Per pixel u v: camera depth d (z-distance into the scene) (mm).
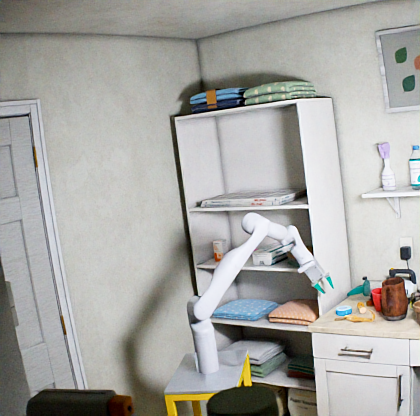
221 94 3155
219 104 3136
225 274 2461
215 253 3381
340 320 2752
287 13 3012
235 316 3312
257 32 3297
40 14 2258
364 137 3030
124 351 3013
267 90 2928
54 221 2675
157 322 3220
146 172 3193
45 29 2567
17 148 2537
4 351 1384
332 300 3022
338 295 3079
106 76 2973
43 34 2648
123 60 3070
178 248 3379
